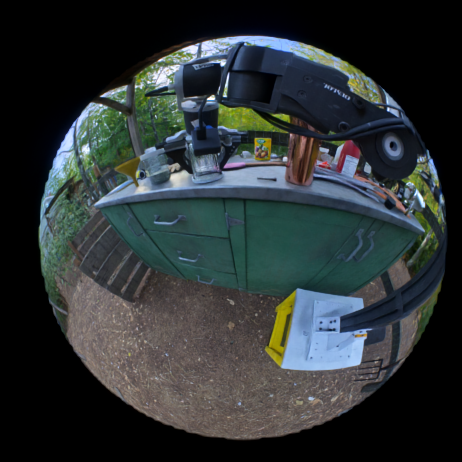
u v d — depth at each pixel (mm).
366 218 225
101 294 706
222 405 251
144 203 338
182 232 418
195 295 861
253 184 236
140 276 876
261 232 349
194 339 616
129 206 363
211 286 920
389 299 113
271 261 454
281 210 275
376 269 384
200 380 397
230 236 377
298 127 75
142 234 488
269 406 235
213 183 253
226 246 431
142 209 362
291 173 227
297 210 266
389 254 293
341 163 305
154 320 675
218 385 382
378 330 320
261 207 280
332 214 249
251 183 241
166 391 255
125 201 314
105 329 455
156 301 794
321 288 596
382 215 187
